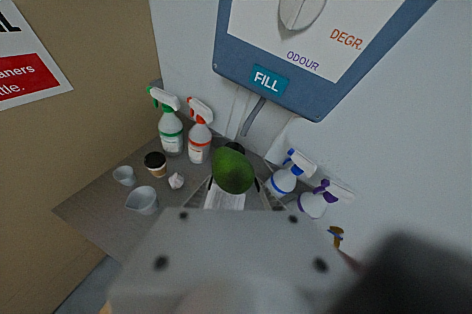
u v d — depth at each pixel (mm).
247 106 430
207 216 102
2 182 319
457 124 279
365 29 171
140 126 588
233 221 99
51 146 363
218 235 86
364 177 444
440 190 370
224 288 52
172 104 421
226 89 462
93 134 439
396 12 154
